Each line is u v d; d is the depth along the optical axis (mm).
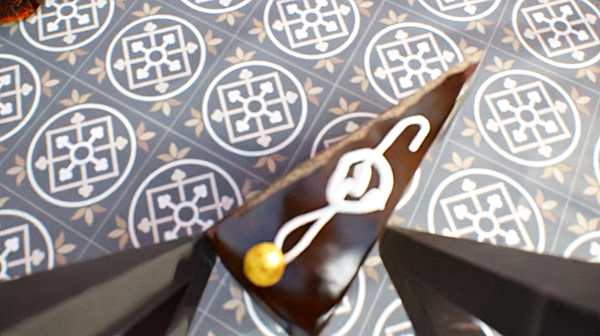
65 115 174
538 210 159
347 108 175
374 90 178
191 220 158
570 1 194
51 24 190
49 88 178
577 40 187
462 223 158
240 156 167
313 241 80
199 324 145
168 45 186
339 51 185
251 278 71
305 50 185
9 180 164
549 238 156
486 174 165
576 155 167
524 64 182
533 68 182
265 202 82
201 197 161
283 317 77
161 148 168
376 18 191
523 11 192
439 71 181
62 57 183
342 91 177
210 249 94
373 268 152
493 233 156
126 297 55
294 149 168
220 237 81
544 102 176
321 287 77
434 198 161
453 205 160
